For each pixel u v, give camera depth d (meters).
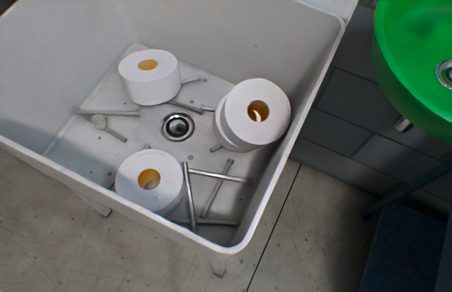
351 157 1.222
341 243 1.300
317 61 0.719
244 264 1.253
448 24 0.525
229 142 0.764
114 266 1.232
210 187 0.798
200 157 0.830
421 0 0.514
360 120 1.027
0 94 0.644
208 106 0.860
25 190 1.337
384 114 0.957
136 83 0.787
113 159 0.818
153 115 0.874
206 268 1.242
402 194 1.056
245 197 0.792
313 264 1.263
